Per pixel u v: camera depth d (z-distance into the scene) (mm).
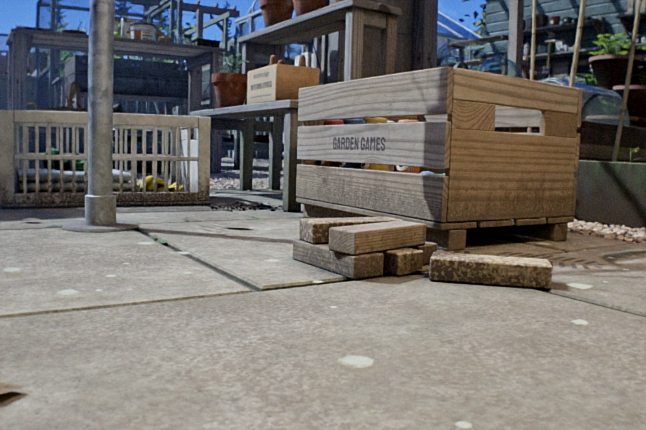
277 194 2030
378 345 478
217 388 380
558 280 742
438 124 933
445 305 612
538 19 6316
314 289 669
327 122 1312
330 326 528
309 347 469
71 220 1197
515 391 385
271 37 1981
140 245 926
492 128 972
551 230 1100
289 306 592
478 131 956
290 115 1454
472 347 477
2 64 7003
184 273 709
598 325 542
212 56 3377
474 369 426
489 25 7168
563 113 1066
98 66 1054
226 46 4044
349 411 352
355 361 429
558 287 701
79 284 652
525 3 6676
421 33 2214
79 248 877
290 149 1464
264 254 874
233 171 3844
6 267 721
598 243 1090
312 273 749
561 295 674
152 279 694
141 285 662
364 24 1549
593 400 368
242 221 1264
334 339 491
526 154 1024
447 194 936
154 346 456
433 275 724
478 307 606
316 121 1354
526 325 542
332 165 1312
